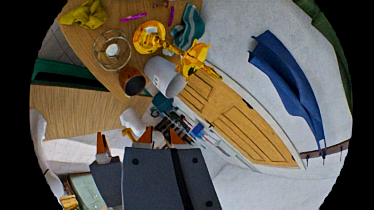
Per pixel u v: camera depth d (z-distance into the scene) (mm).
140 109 806
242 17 212
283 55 178
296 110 254
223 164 2557
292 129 330
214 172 2442
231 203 999
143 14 155
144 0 120
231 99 637
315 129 146
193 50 193
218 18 281
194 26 311
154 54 334
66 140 332
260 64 215
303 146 273
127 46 212
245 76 425
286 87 200
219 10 243
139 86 317
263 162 847
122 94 336
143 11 153
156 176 59
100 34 111
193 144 2771
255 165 1061
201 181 67
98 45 129
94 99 337
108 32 127
